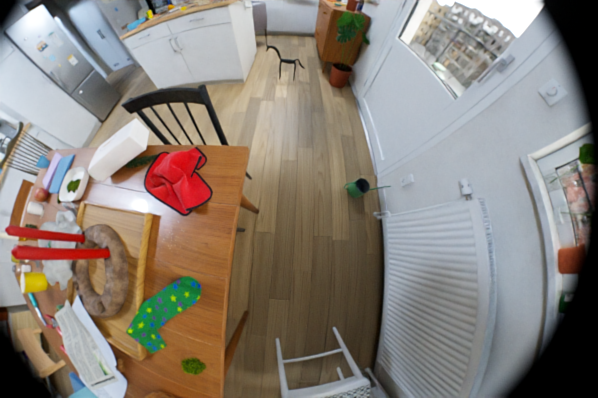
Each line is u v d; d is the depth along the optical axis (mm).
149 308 188
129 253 228
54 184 292
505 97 180
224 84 1583
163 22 779
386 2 656
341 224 957
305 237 929
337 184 1072
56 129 782
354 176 1097
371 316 694
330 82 1547
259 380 526
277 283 815
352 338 641
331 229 945
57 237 134
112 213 261
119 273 192
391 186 902
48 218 238
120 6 1129
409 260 551
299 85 1545
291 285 809
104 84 1295
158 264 231
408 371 270
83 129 1168
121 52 1994
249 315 730
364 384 259
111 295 163
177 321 188
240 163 318
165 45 994
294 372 555
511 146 189
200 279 225
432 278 394
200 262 238
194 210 277
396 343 422
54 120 732
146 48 970
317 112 1365
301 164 1139
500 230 212
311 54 1909
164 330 176
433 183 557
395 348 410
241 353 615
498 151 239
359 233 928
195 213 275
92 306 142
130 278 207
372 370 510
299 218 979
